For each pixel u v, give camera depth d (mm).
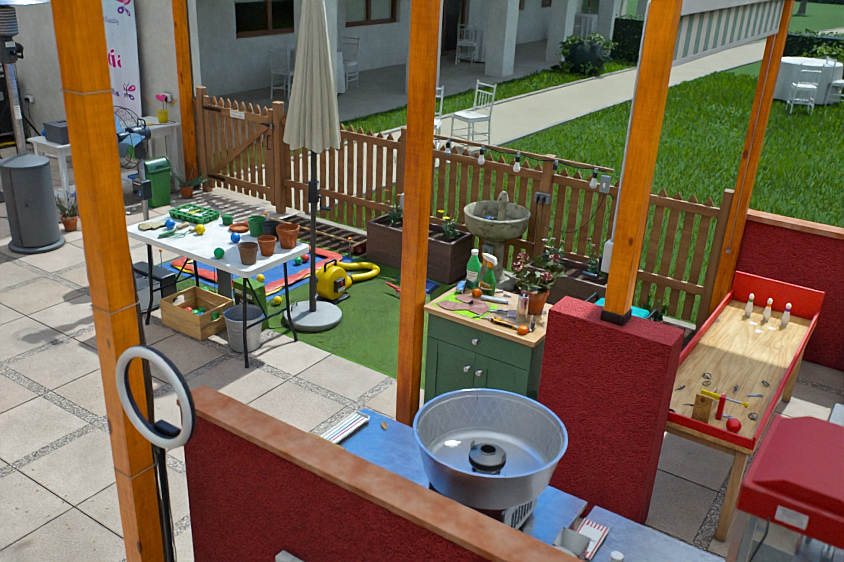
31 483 4146
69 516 3929
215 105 8303
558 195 6447
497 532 2351
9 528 3835
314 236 5733
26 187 6748
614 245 3555
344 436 3218
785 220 5557
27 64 10056
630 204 3452
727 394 4151
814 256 5503
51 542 3760
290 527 2797
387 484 2534
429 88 3768
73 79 2275
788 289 5050
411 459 3122
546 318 4156
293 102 5286
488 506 2551
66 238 7331
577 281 6041
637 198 3426
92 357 5363
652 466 3846
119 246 2517
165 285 5831
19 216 6838
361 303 6327
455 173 6938
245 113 8071
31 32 9795
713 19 3734
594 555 2678
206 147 8555
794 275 5618
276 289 6441
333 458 2646
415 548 2460
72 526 3865
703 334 4750
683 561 2670
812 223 5522
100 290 2545
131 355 2329
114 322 2578
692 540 3966
